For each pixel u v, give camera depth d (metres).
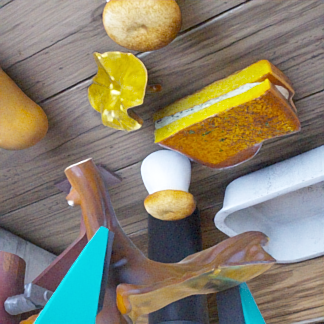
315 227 0.682
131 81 0.430
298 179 0.546
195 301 0.553
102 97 0.469
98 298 0.116
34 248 0.711
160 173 0.536
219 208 0.670
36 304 0.333
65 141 0.552
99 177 0.152
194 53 0.455
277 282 0.691
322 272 0.664
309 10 0.418
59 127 0.533
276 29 0.434
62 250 0.761
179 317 0.535
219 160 0.512
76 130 0.537
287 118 0.456
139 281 0.142
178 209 0.523
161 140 0.484
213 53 0.455
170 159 0.543
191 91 0.494
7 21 0.421
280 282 0.689
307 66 0.469
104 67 0.450
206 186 0.629
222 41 0.444
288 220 0.692
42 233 0.717
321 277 0.660
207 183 0.624
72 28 0.429
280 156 0.582
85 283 0.118
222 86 0.471
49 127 0.532
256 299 0.693
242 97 0.446
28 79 0.476
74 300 0.112
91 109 0.512
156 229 0.625
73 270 0.120
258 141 0.487
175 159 0.545
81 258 0.126
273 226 0.699
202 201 0.657
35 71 0.468
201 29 0.433
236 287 0.149
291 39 0.443
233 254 0.154
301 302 0.655
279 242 0.693
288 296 0.670
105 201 0.151
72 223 0.696
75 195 0.151
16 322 0.345
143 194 0.641
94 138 0.549
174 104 0.502
